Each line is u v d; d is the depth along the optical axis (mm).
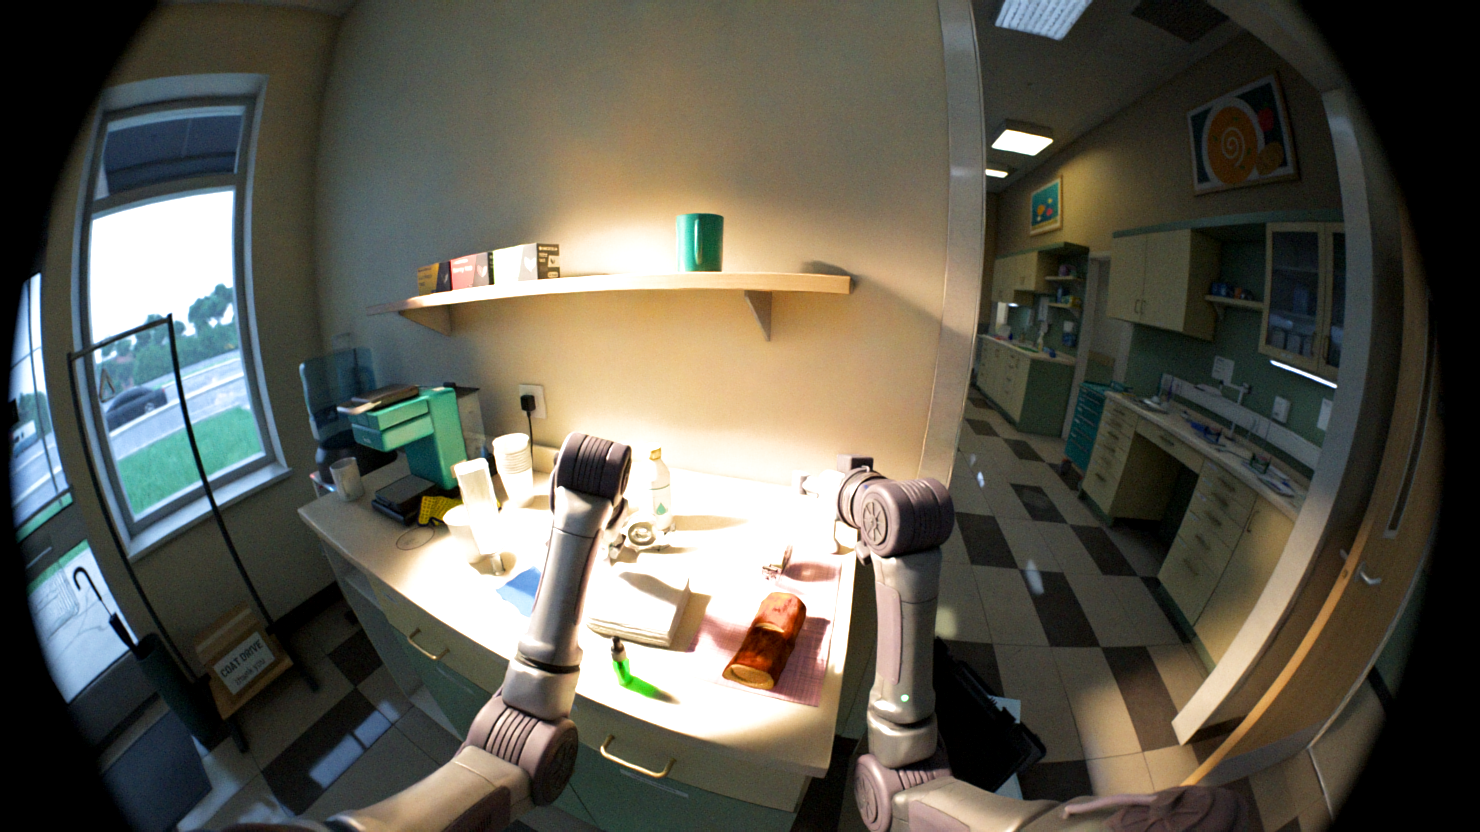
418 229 949
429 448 818
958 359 660
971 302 622
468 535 637
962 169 550
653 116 675
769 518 857
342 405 659
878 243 646
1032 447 3682
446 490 856
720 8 555
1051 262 4024
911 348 687
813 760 367
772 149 641
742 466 868
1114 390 2650
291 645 1118
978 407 5051
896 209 616
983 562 2027
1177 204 1683
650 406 889
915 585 334
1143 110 1718
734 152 662
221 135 863
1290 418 853
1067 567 1885
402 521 731
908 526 332
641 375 871
